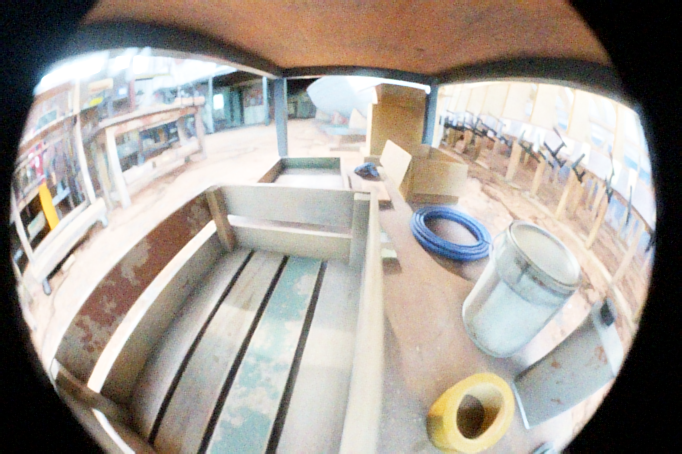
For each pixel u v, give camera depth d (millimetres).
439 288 331
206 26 199
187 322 241
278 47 433
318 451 114
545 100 755
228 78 6080
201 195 317
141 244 191
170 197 1271
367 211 294
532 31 81
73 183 1091
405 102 867
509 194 1436
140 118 1067
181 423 103
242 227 384
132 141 2022
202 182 1512
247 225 385
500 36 157
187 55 232
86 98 910
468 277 347
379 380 88
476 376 147
